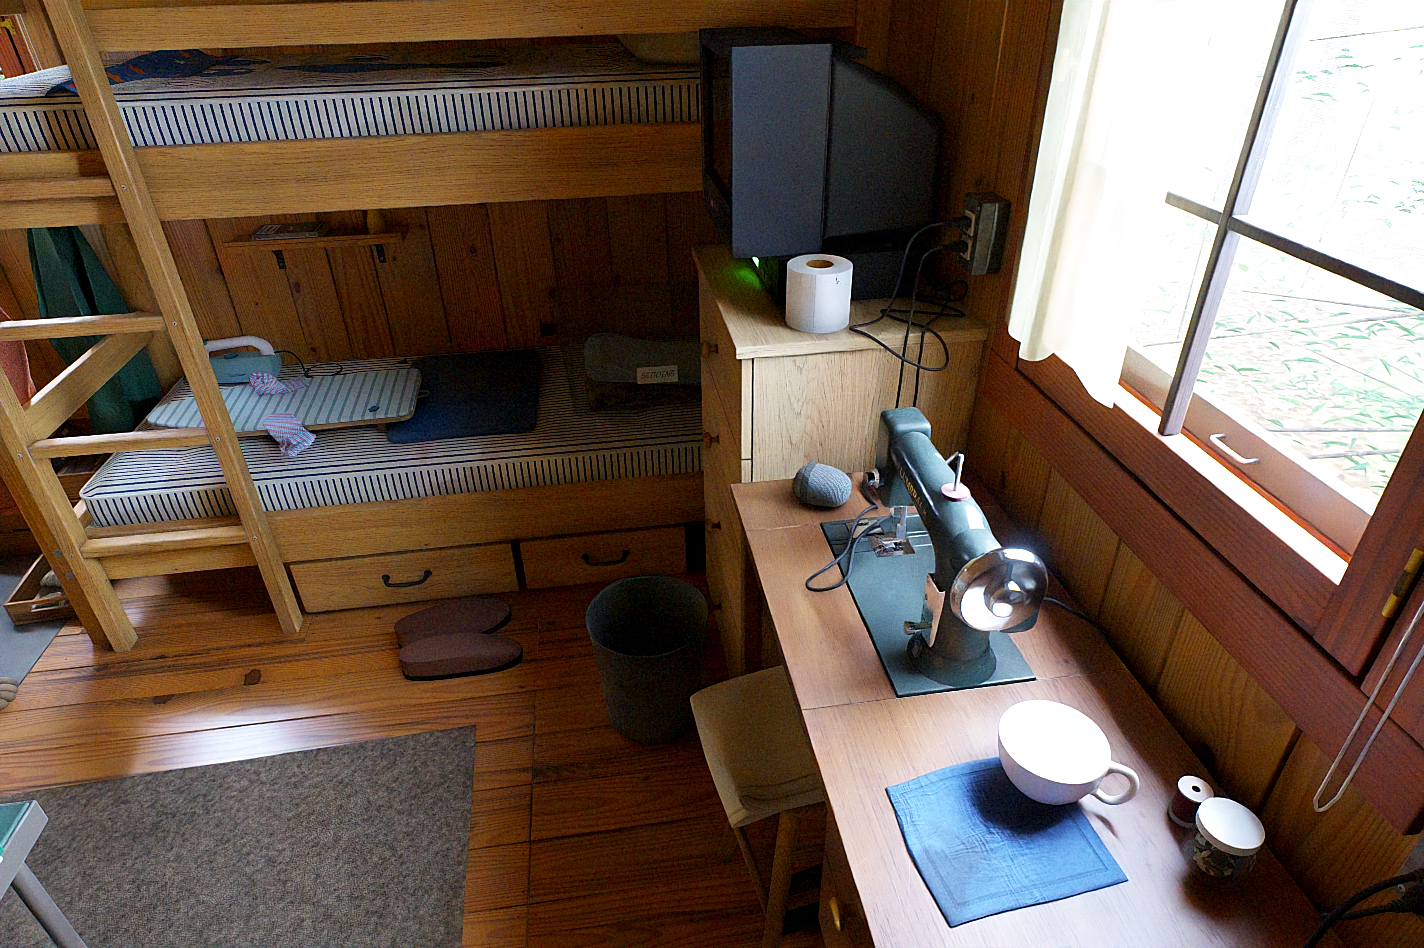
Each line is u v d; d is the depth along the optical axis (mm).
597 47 2272
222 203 1721
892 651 1085
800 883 1572
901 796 903
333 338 2759
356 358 2805
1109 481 1081
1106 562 1136
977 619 926
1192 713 990
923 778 922
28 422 1892
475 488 2210
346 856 1679
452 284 2723
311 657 2166
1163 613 1026
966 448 1548
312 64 2070
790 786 1253
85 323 1757
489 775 1845
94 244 2508
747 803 1212
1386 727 715
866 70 1349
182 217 1723
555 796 1796
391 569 2243
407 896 1605
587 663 2129
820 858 1662
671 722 1871
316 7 1570
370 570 2235
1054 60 1116
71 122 1651
